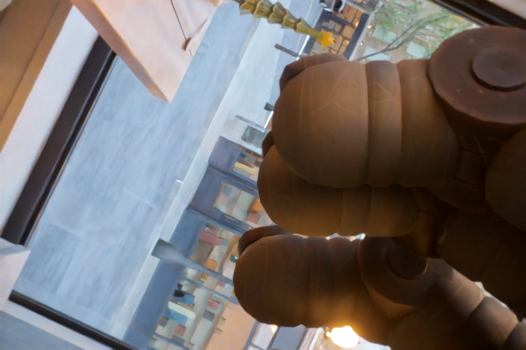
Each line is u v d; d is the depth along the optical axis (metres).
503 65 0.068
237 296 0.098
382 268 0.095
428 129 0.068
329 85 0.069
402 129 0.068
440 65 0.069
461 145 0.069
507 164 0.066
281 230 0.101
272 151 0.088
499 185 0.067
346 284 0.095
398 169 0.071
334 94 0.069
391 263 0.095
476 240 0.082
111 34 0.887
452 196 0.075
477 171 0.070
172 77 1.359
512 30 0.072
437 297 0.093
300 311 0.095
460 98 0.066
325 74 0.071
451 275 0.096
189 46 1.353
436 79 0.068
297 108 0.070
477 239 0.082
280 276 0.094
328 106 0.069
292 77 0.076
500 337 0.091
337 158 0.070
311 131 0.069
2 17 1.549
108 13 0.798
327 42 1.426
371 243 0.098
